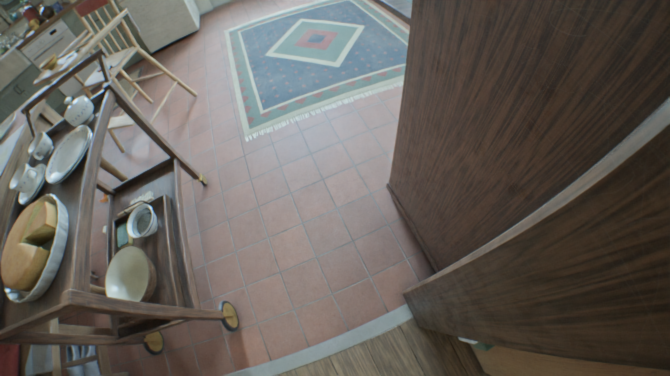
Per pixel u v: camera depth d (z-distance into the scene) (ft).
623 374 0.639
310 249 3.378
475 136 1.357
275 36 6.181
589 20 0.501
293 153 4.172
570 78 0.668
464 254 2.043
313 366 2.640
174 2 5.827
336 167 3.974
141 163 4.433
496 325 0.957
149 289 2.091
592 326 0.434
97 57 1.841
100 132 1.682
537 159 0.979
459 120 1.438
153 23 5.985
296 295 3.089
